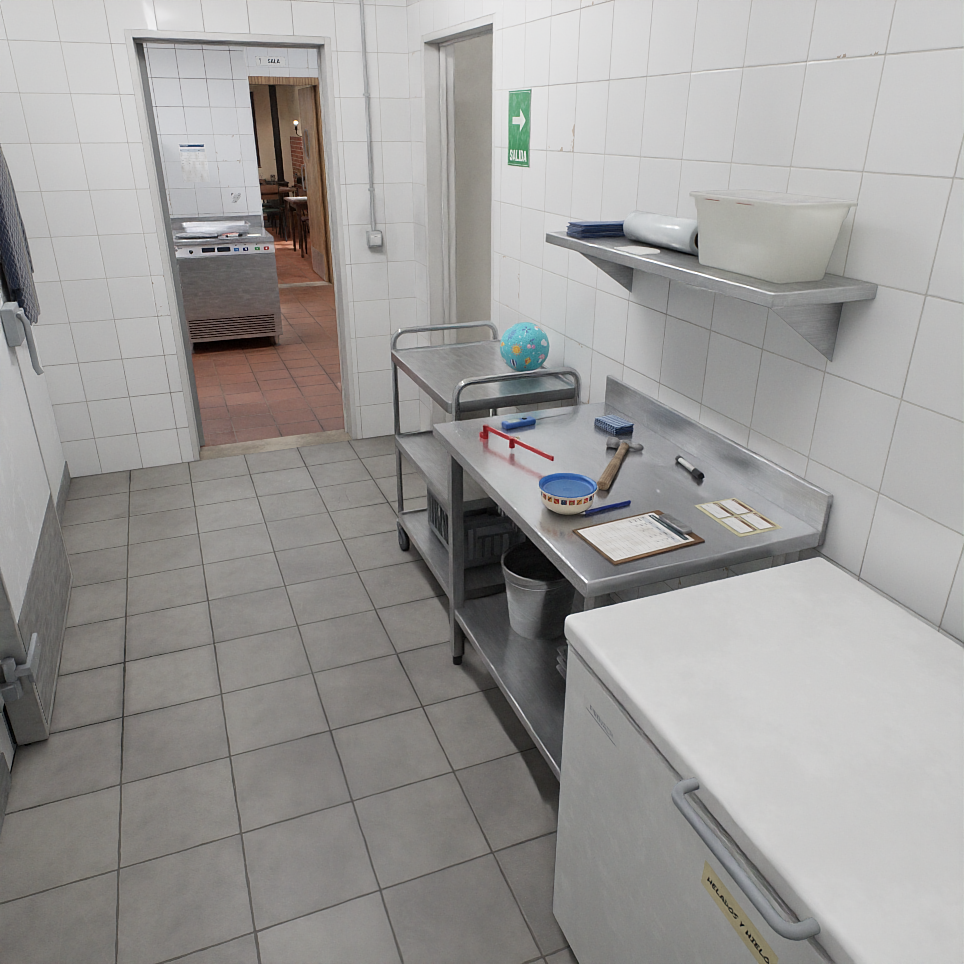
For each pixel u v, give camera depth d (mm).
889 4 1440
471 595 2850
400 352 3110
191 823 2112
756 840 1032
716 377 2069
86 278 3828
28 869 1980
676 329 2201
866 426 1634
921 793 1098
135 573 3283
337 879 1956
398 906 1889
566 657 2134
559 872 1738
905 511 1576
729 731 1209
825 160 1629
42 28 3394
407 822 2116
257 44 3821
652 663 1361
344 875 1967
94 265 3819
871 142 1519
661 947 1335
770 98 1744
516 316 3209
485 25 3083
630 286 2371
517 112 2912
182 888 1932
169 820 2120
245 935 1821
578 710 1508
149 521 3712
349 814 2140
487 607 2640
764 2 1718
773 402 1882
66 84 3501
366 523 3698
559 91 2607
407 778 2259
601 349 2607
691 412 2194
